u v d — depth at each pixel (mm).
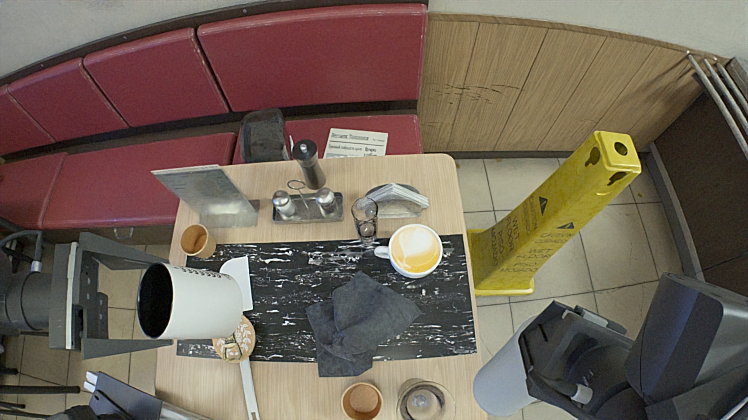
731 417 75
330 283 667
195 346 604
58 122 1006
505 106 1313
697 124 1202
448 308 645
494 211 1559
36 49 763
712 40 878
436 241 641
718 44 888
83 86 891
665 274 140
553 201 820
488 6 885
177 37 823
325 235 713
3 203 1053
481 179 1632
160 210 1039
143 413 498
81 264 231
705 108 1138
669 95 1191
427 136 1497
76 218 1023
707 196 1181
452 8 895
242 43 877
